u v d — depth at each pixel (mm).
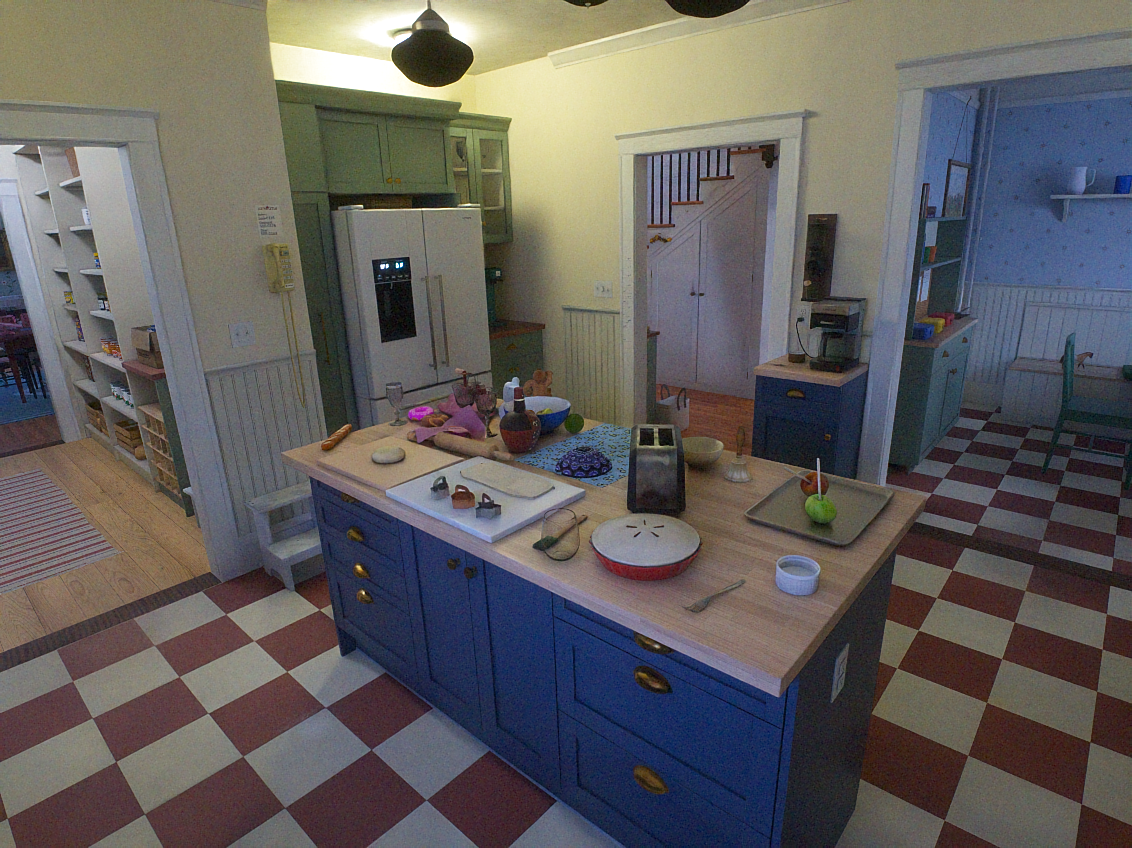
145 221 2644
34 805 1915
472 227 3985
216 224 2871
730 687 1269
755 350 5864
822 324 3153
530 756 1828
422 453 2149
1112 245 4751
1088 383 4704
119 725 2243
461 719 2184
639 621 1263
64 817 1874
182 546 3550
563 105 4256
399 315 3852
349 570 2330
